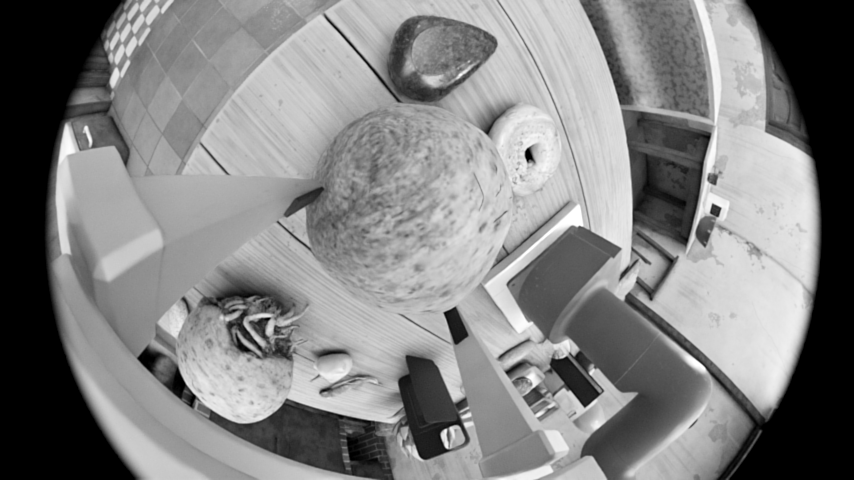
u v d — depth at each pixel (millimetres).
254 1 384
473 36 126
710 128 680
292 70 123
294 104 136
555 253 257
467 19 142
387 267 81
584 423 382
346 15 115
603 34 437
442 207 81
